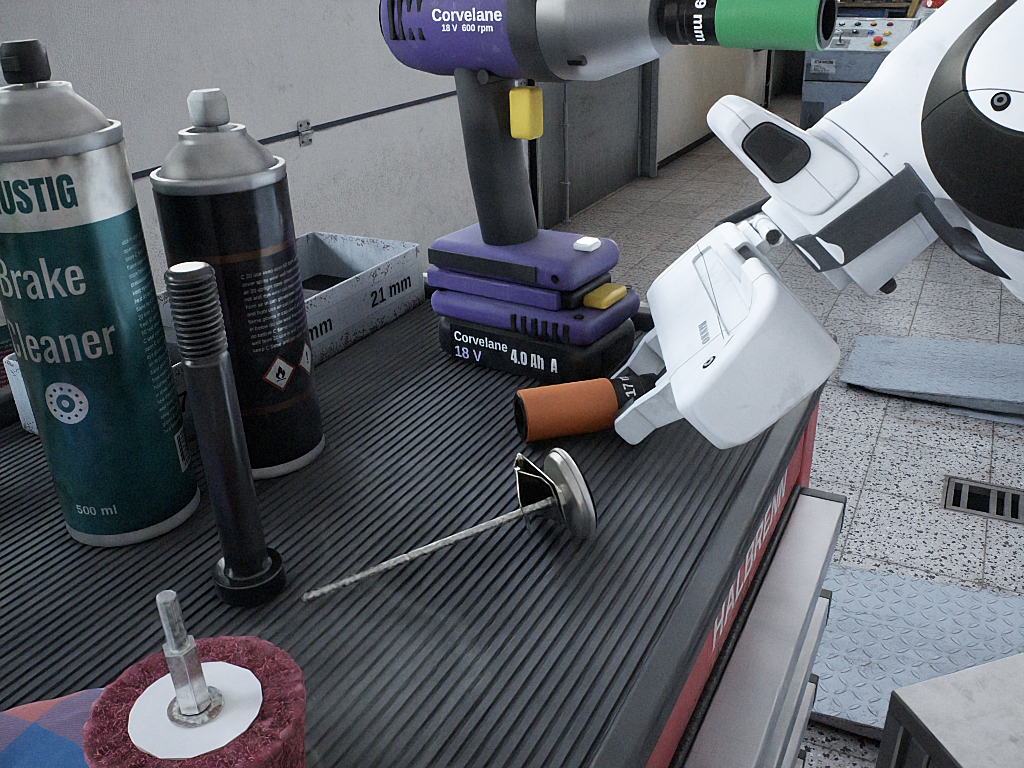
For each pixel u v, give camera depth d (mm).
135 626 380
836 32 3939
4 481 494
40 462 513
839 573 1899
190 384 349
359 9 2892
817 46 439
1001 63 314
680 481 473
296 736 262
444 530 440
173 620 248
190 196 418
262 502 468
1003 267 395
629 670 346
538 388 509
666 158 5898
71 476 414
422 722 326
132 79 2173
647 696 327
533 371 586
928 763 520
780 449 488
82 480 413
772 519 532
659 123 5668
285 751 257
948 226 409
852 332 3216
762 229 537
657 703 324
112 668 357
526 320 574
